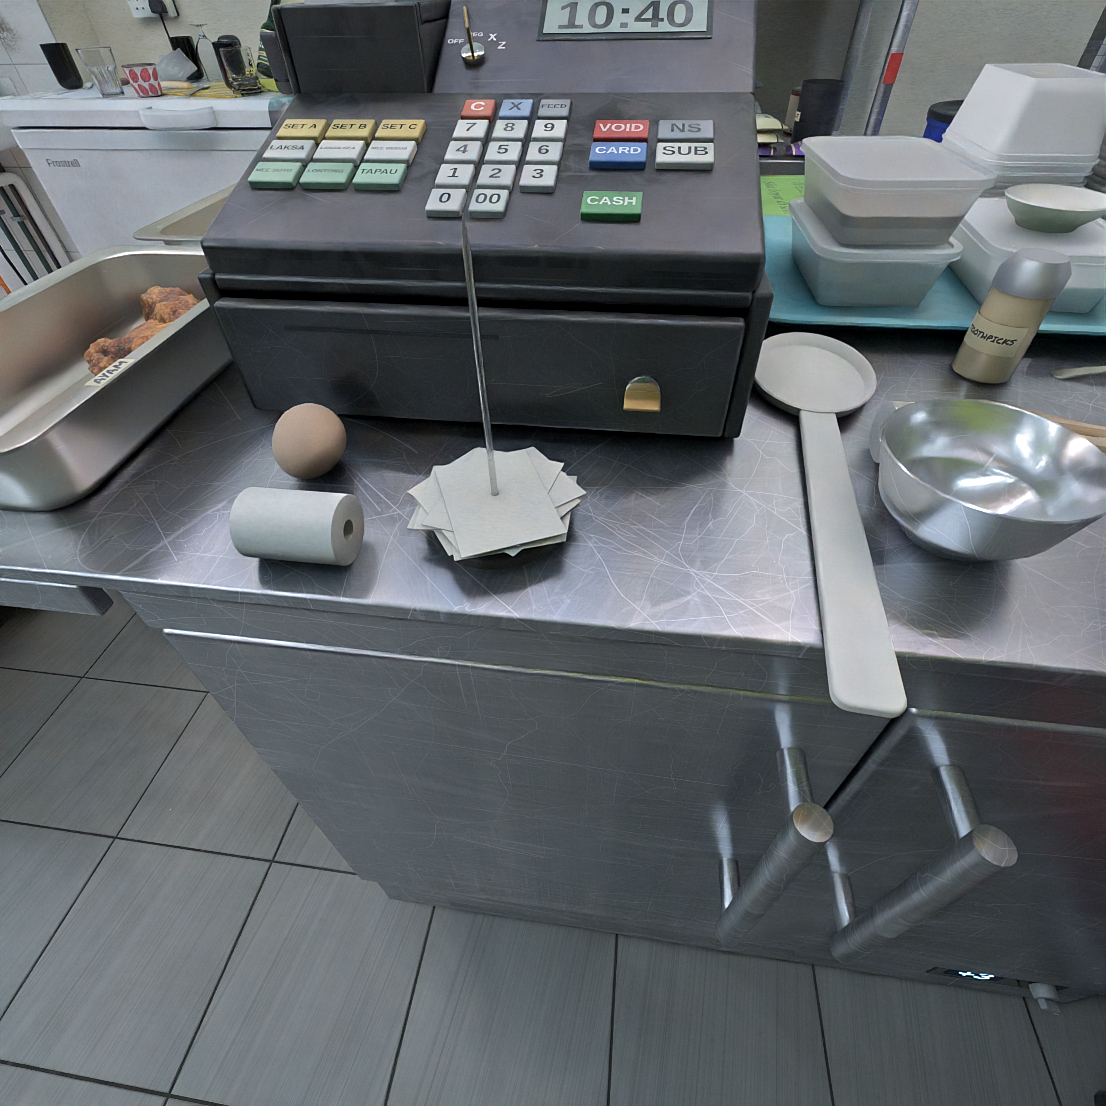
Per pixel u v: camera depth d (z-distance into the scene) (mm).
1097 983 619
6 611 1427
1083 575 316
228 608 341
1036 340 512
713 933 739
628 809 469
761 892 390
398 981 888
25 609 1430
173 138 1710
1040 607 301
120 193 1843
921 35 1768
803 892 548
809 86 1666
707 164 362
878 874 493
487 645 331
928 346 508
